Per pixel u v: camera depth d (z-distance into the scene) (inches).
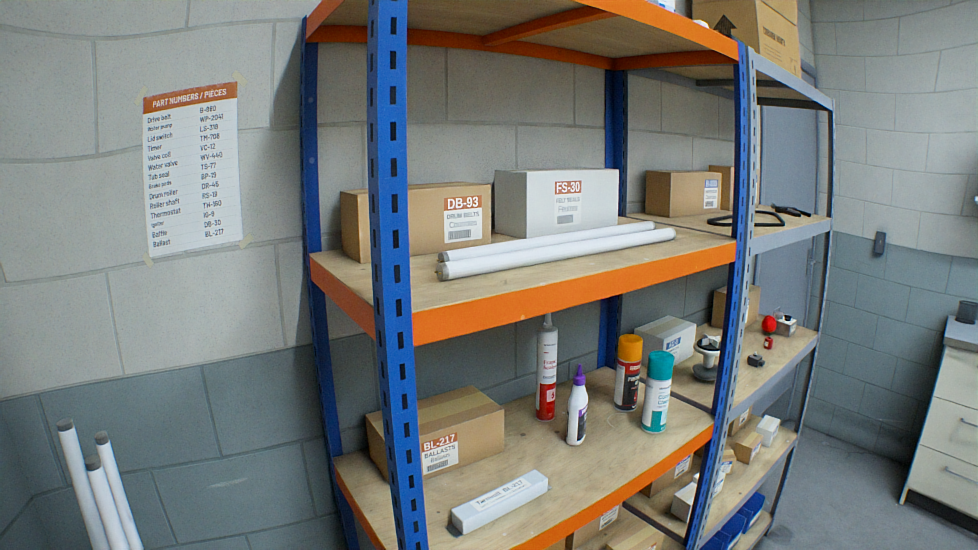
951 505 64.82
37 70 22.66
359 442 43.17
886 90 79.69
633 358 48.20
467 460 41.25
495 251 34.61
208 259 33.13
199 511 34.25
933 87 71.65
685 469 64.91
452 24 38.63
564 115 50.73
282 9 32.88
